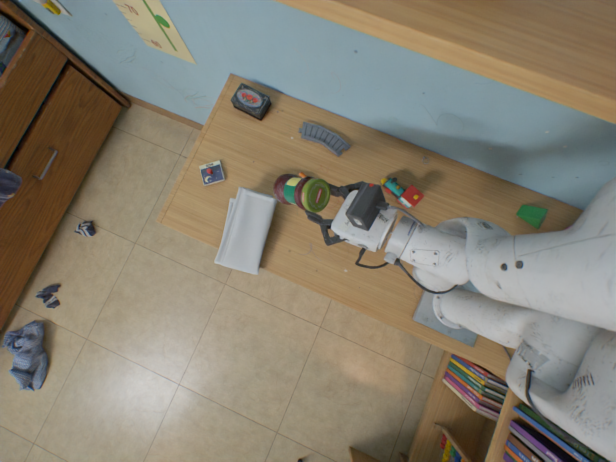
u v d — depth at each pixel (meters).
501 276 0.235
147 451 1.145
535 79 0.209
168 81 0.931
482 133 0.535
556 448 0.657
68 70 1.028
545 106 0.420
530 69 0.206
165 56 0.771
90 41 0.883
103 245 1.265
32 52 0.902
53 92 1.016
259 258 0.609
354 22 0.227
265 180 0.666
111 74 1.103
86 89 1.118
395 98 0.543
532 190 0.647
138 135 1.333
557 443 0.621
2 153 0.936
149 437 1.152
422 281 0.415
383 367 1.166
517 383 0.328
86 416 1.169
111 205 1.290
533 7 0.212
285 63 0.581
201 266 1.242
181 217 0.659
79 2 0.688
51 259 1.263
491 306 0.443
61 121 1.077
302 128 0.675
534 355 0.330
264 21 0.492
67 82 1.040
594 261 0.160
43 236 1.200
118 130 1.339
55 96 1.021
